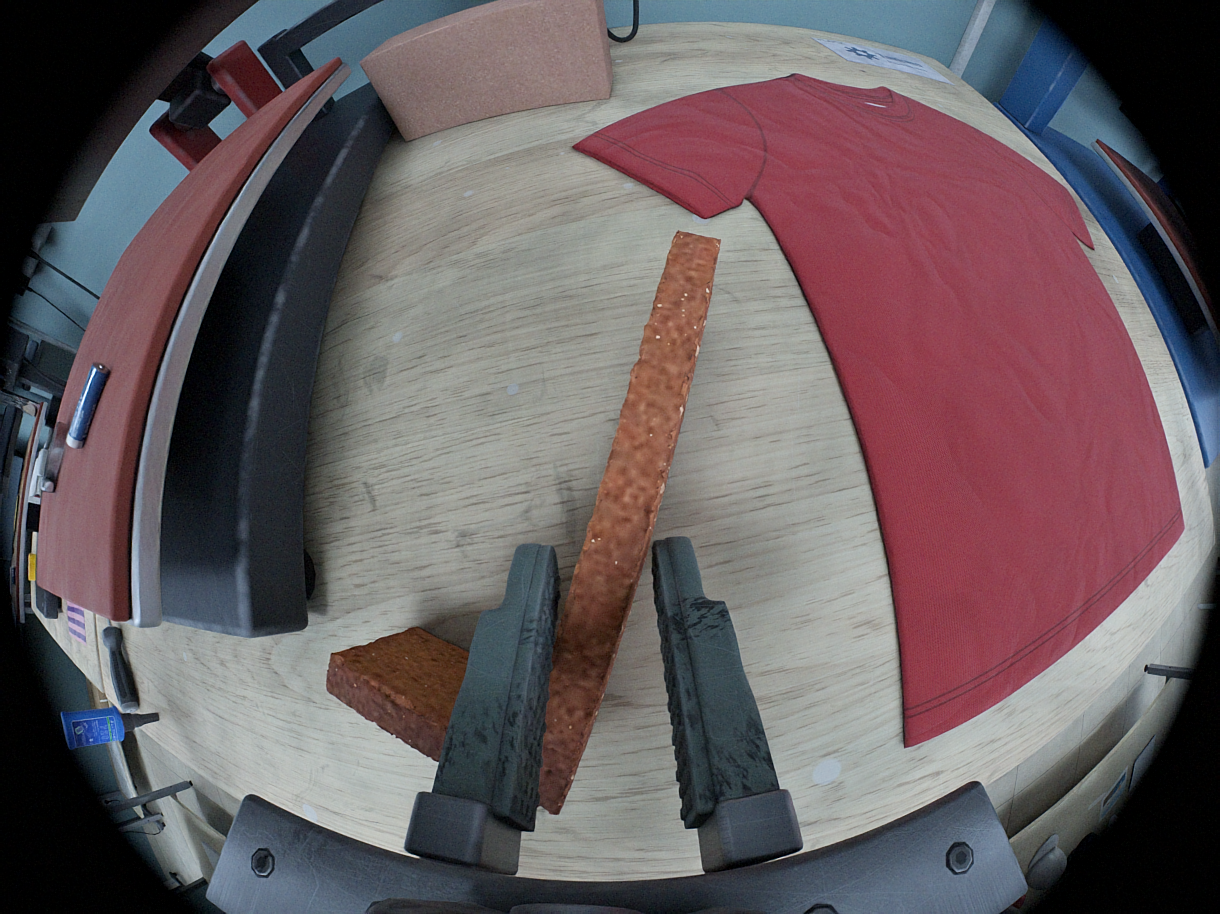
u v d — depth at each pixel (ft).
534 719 0.214
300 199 0.581
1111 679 0.278
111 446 0.191
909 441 0.471
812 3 0.810
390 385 0.608
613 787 0.412
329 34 0.685
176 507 0.413
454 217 0.706
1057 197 0.567
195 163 0.550
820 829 0.351
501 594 0.499
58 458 0.245
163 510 0.419
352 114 0.700
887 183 0.601
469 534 0.526
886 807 0.341
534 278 0.626
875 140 0.647
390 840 0.399
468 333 0.613
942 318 0.509
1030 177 0.594
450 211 0.714
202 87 0.353
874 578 0.444
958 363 0.486
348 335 0.658
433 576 0.516
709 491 0.503
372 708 0.296
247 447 0.418
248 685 0.496
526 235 0.658
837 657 0.425
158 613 0.196
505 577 0.505
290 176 0.646
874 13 0.767
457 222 0.699
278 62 0.498
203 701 0.492
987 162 0.615
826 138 0.654
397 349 0.627
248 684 0.496
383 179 0.814
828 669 0.422
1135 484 0.353
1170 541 0.281
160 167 0.728
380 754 0.448
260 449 0.441
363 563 0.533
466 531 0.527
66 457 0.247
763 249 0.593
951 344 0.496
